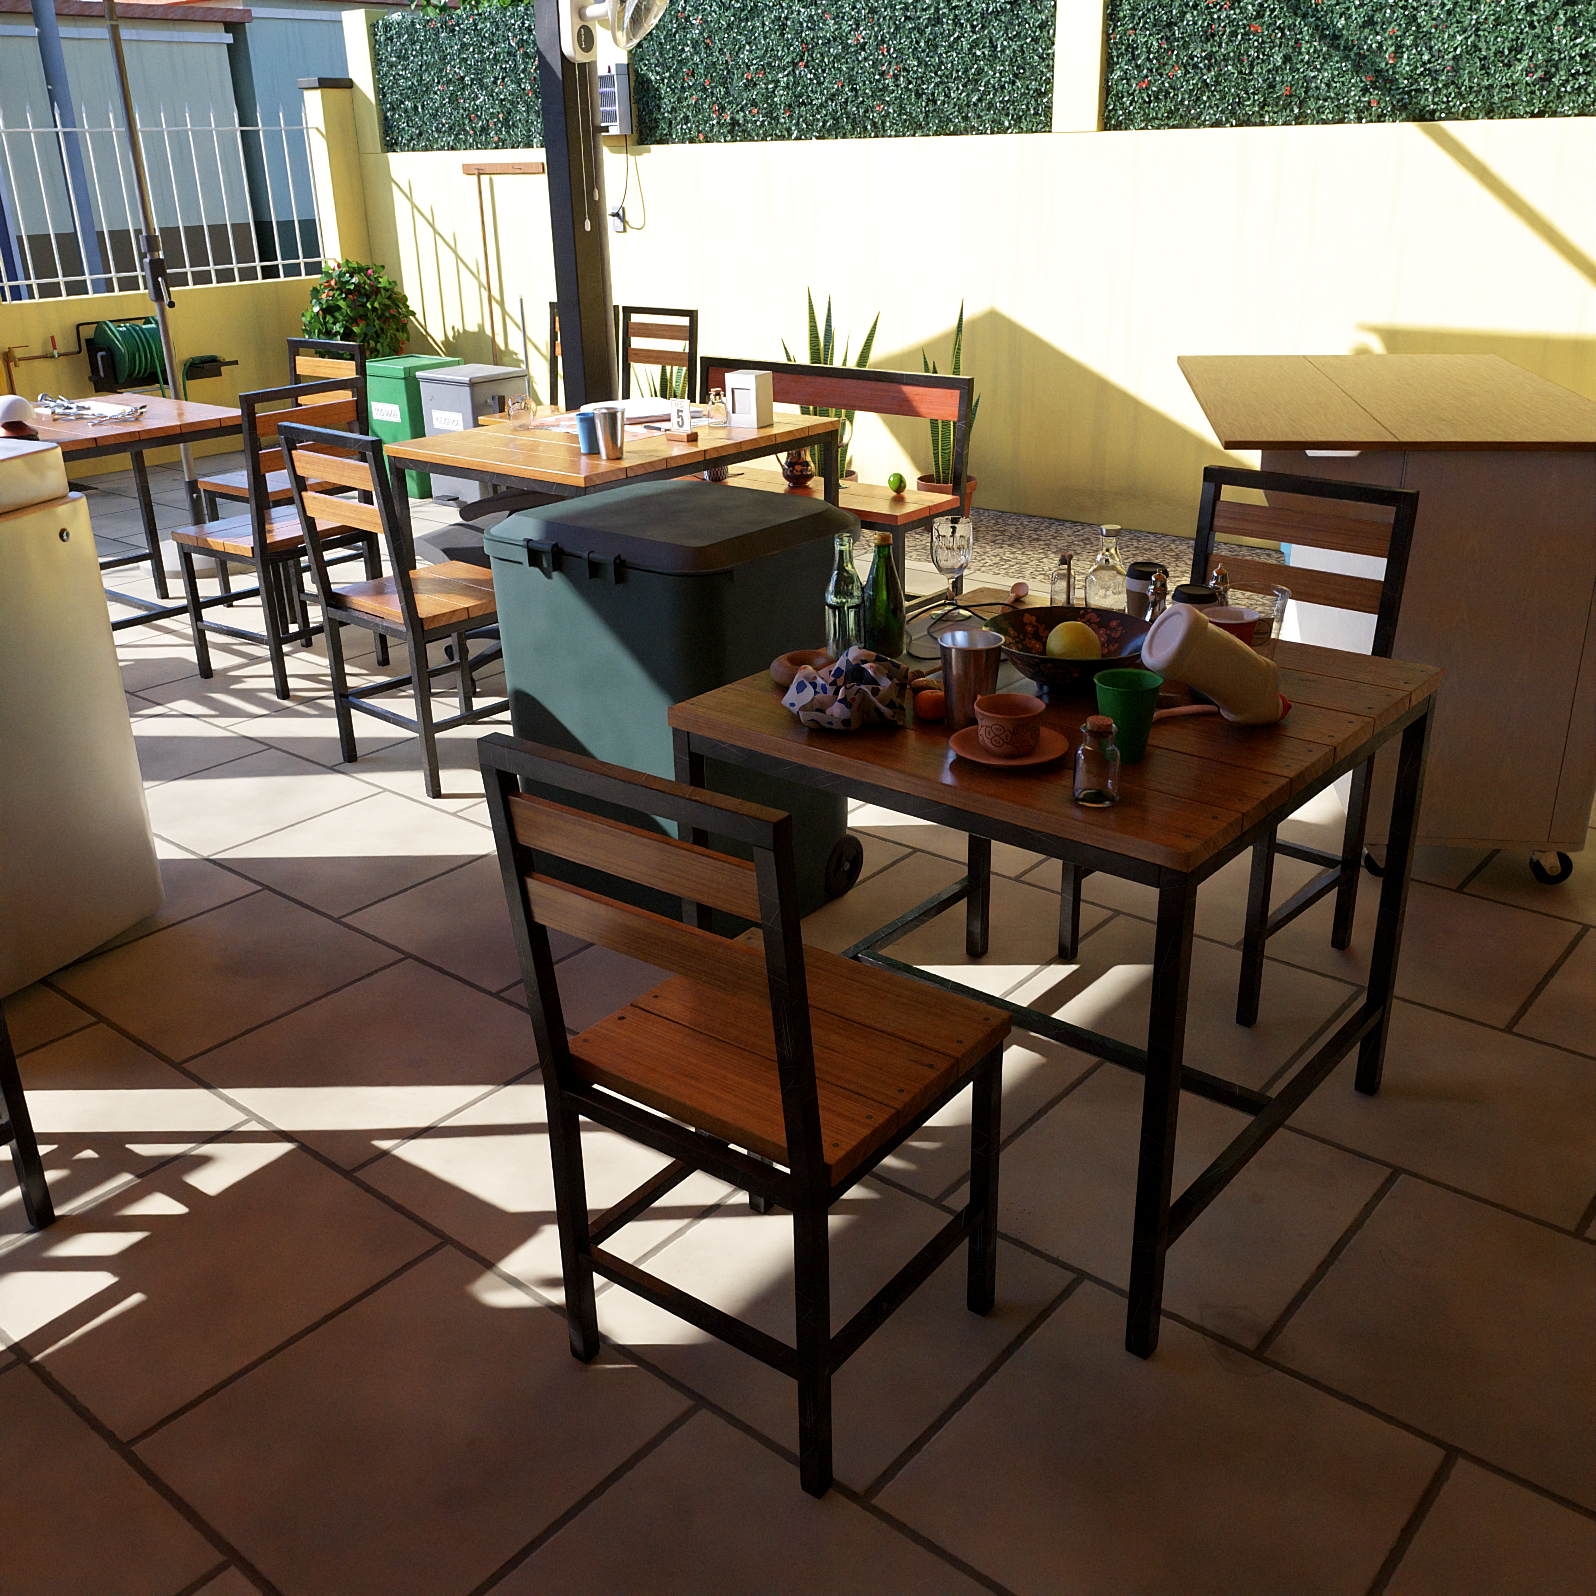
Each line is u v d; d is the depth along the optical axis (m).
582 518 2.913
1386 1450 1.837
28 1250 2.237
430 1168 2.396
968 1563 1.705
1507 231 4.998
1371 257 5.291
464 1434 1.895
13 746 2.777
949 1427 1.887
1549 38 4.795
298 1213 2.301
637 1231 2.244
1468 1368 1.956
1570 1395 1.910
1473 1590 1.658
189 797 3.823
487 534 2.942
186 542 4.512
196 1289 2.151
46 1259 2.218
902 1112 1.736
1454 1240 2.182
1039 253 6.086
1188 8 5.450
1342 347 5.447
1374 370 3.724
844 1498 1.791
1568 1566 1.683
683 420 4.170
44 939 2.900
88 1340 2.063
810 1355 1.712
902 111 6.318
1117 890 3.226
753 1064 1.819
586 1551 1.732
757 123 6.778
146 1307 2.119
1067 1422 1.890
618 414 3.900
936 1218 2.255
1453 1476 1.800
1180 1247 2.183
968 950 2.980
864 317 6.714
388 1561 1.726
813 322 6.142
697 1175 2.363
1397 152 5.136
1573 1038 2.659
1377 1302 2.070
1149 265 5.810
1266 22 5.288
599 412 3.889
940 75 6.170
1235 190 5.518
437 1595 1.684
